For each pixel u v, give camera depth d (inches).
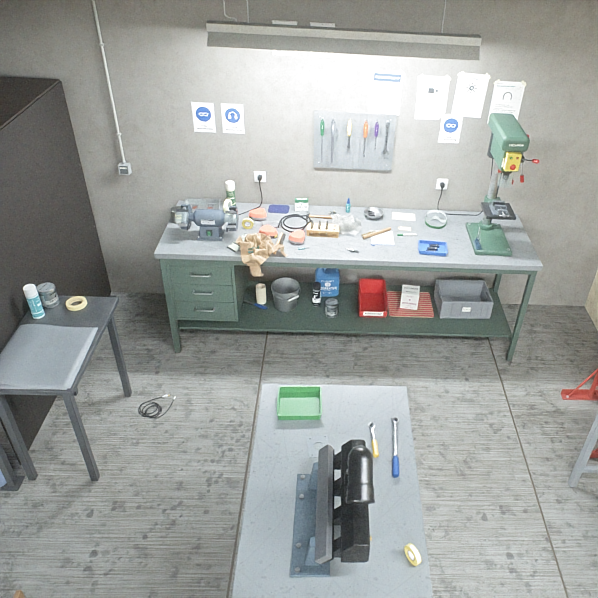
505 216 154.79
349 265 157.62
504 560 128.09
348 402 117.57
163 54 151.76
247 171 171.59
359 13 147.20
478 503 139.14
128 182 172.66
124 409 155.95
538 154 170.83
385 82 157.43
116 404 157.17
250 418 155.93
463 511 137.20
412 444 110.04
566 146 169.59
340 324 177.53
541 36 151.58
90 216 173.42
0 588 117.33
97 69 153.53
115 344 148.42
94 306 140.17
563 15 148.73
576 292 201.10
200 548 126.36
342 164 170.35
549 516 137.43
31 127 137.74
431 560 127.15
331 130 162.85
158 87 156.67
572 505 140.16
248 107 160.48
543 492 142.62
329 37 132.31
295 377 169.02
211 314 166.26
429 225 171.09
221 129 163.93
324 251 158.00
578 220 184.29
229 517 132.58
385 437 111.00
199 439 149.48
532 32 150.94
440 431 156.06
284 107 160.74
